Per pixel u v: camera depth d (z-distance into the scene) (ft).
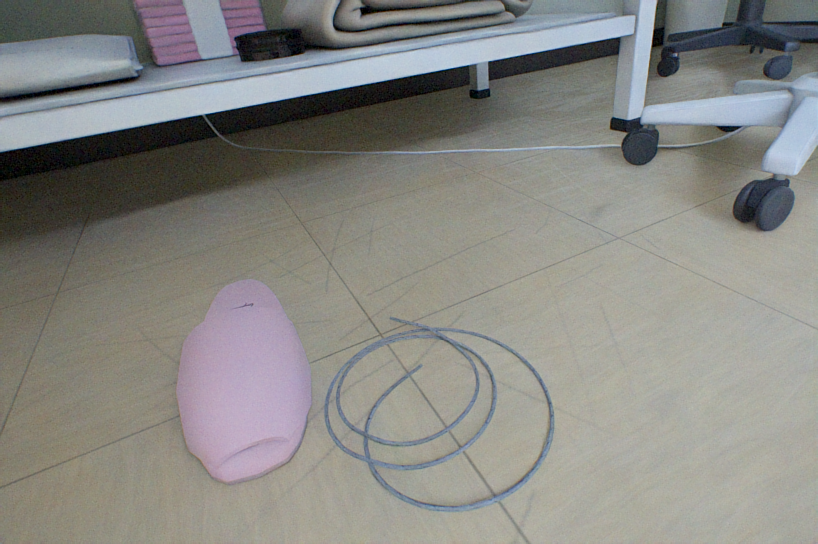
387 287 1.600
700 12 5.196
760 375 1.086
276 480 0.981
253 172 2.967
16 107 1.582
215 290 1.707
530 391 1.120
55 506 0.984
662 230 1.742
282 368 1.088
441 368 1.223
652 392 1.077
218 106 1.788
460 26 2.478
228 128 4.024
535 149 2.748
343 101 4.390
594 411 1.048
